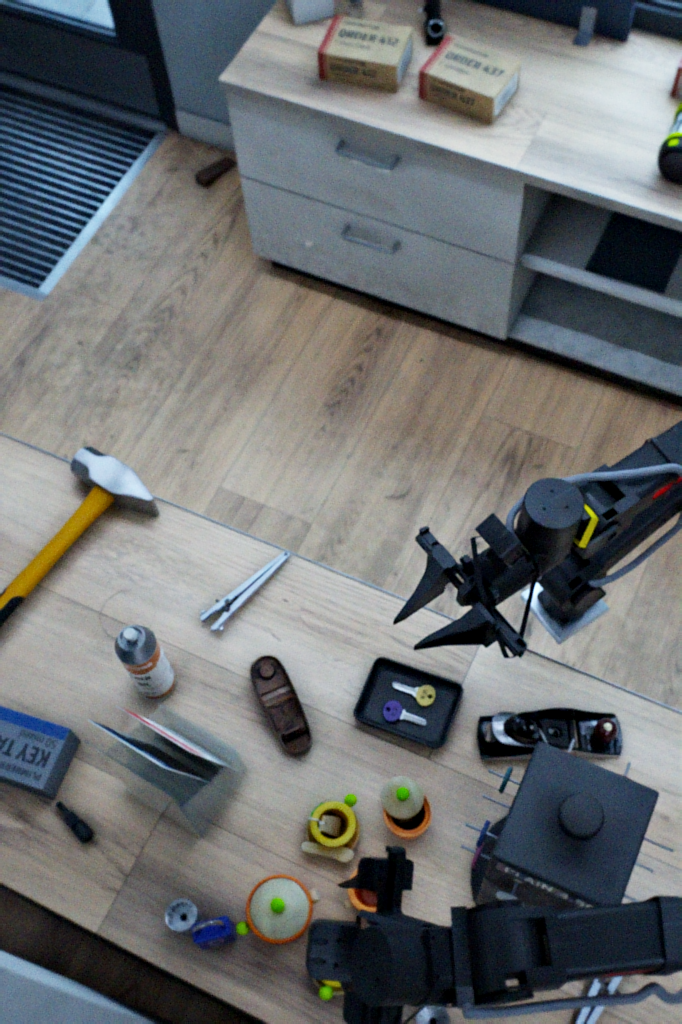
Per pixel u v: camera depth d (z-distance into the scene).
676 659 2.388
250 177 2.609
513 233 2.378
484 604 1.151
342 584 1.488
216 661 1.443
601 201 2.176
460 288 2.608
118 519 1.549
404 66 2.328
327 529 2.572
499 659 1.429
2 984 0.821
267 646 1.450
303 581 1.492
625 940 0.876
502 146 2.237
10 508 1.564
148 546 1.527
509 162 2.215
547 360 2.771
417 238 2.528
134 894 1.307
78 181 3.122
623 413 2.690
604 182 2.180
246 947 1.274
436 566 1.164
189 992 2.109
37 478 1.586
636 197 2.158
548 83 2.318
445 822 1.333
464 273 2.557
